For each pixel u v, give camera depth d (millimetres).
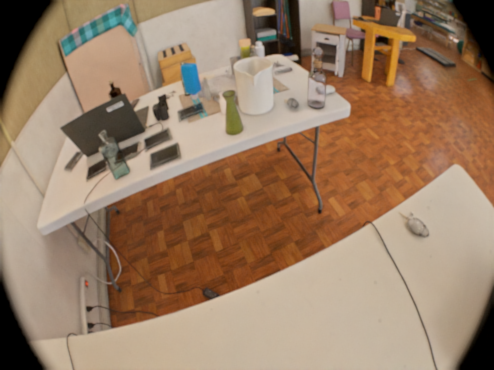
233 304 504
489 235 467
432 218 563
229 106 830
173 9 2245
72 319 795
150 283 1315
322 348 416
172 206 1691
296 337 441
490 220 498
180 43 2570
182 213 1641
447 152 1748
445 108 2269
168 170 829
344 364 383
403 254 516
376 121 2111
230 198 1681
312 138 2008
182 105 1106
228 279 1304
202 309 501
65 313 760
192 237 1507
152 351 435
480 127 1993
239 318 482
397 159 1752
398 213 597
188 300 1237
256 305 498
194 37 2594
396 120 2109
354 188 1614
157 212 1669
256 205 1618
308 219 1501
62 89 1281
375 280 491
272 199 1636
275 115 956
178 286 1296
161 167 829
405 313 421
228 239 1474
